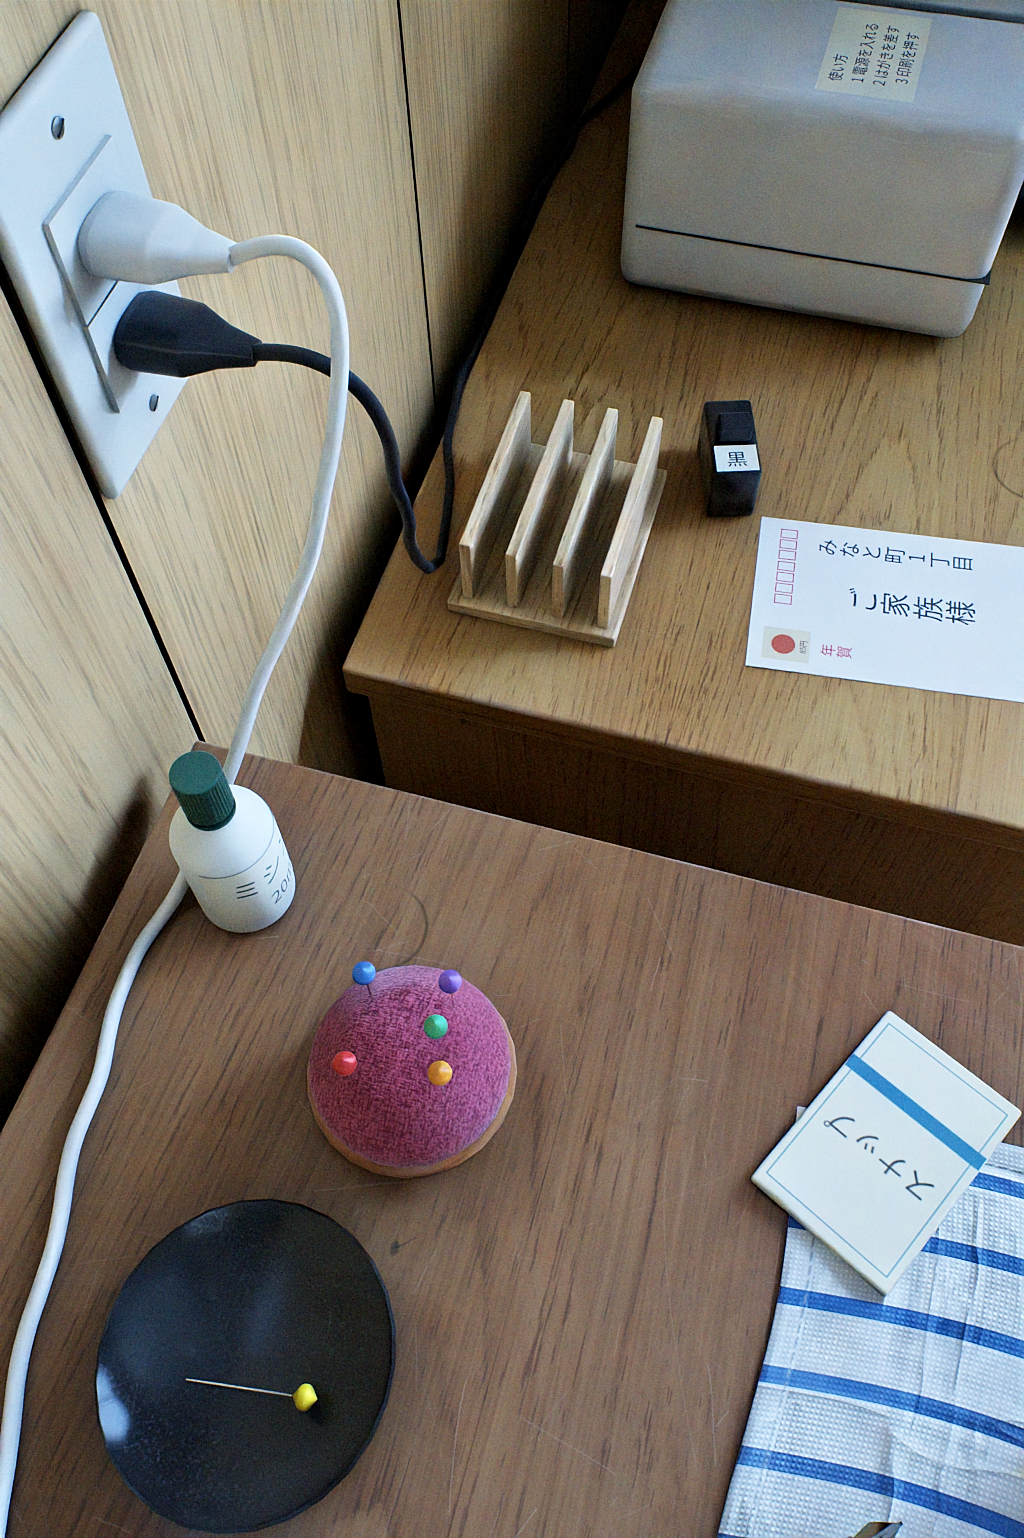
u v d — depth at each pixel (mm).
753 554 723
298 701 691
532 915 475
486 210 822
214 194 472
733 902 477
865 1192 418
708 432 722
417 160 675
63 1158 429
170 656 525
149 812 541
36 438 399
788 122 709
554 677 683
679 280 812
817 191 737
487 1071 408
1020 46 720
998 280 834
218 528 541
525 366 804
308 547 427
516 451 718
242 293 513
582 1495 381
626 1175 427
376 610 708
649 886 481
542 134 915
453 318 806
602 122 928
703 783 701
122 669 488
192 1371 397
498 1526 377
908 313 786
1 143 342
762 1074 443
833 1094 435
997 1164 425
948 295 768
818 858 734
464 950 469
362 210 616
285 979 464
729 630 696
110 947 472
